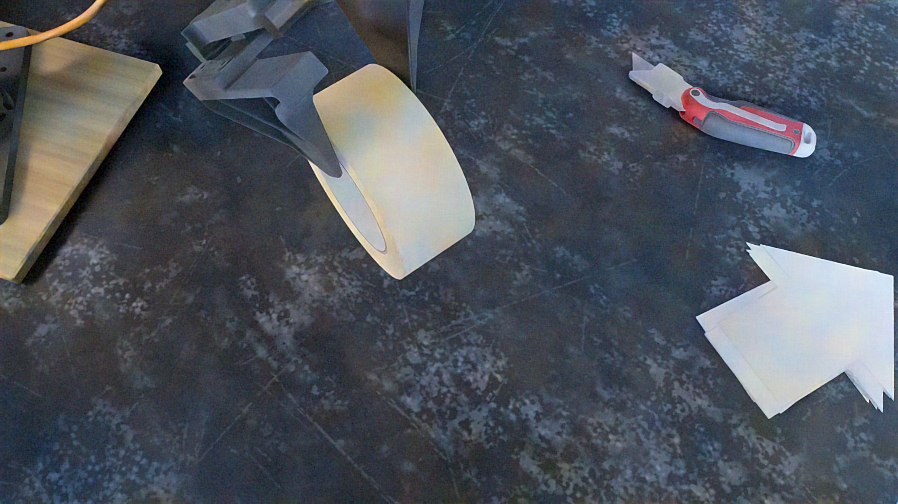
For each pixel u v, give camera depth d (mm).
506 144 553
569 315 486
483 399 459
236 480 437
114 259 509
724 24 609
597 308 488
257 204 529
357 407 457
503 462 440
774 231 515
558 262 505
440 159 343
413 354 474
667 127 559
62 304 493
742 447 443
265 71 254
